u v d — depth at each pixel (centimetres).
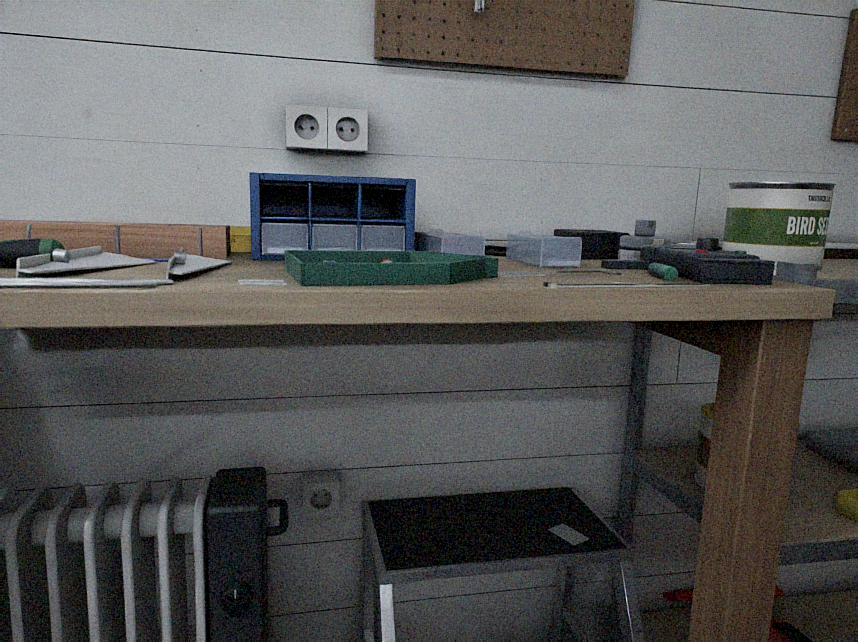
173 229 87.7
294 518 120.2
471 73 111.5
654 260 92.3
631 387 128.9
